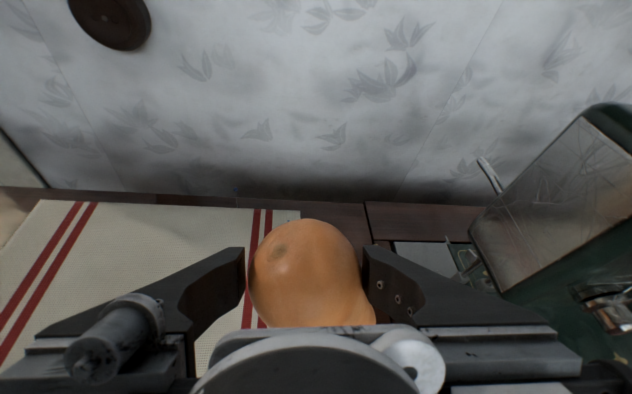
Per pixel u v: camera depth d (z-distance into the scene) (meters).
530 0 0.321
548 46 0.363
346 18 0.322
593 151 0.142
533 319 0.085
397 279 0.124
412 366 0.057
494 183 0.247
